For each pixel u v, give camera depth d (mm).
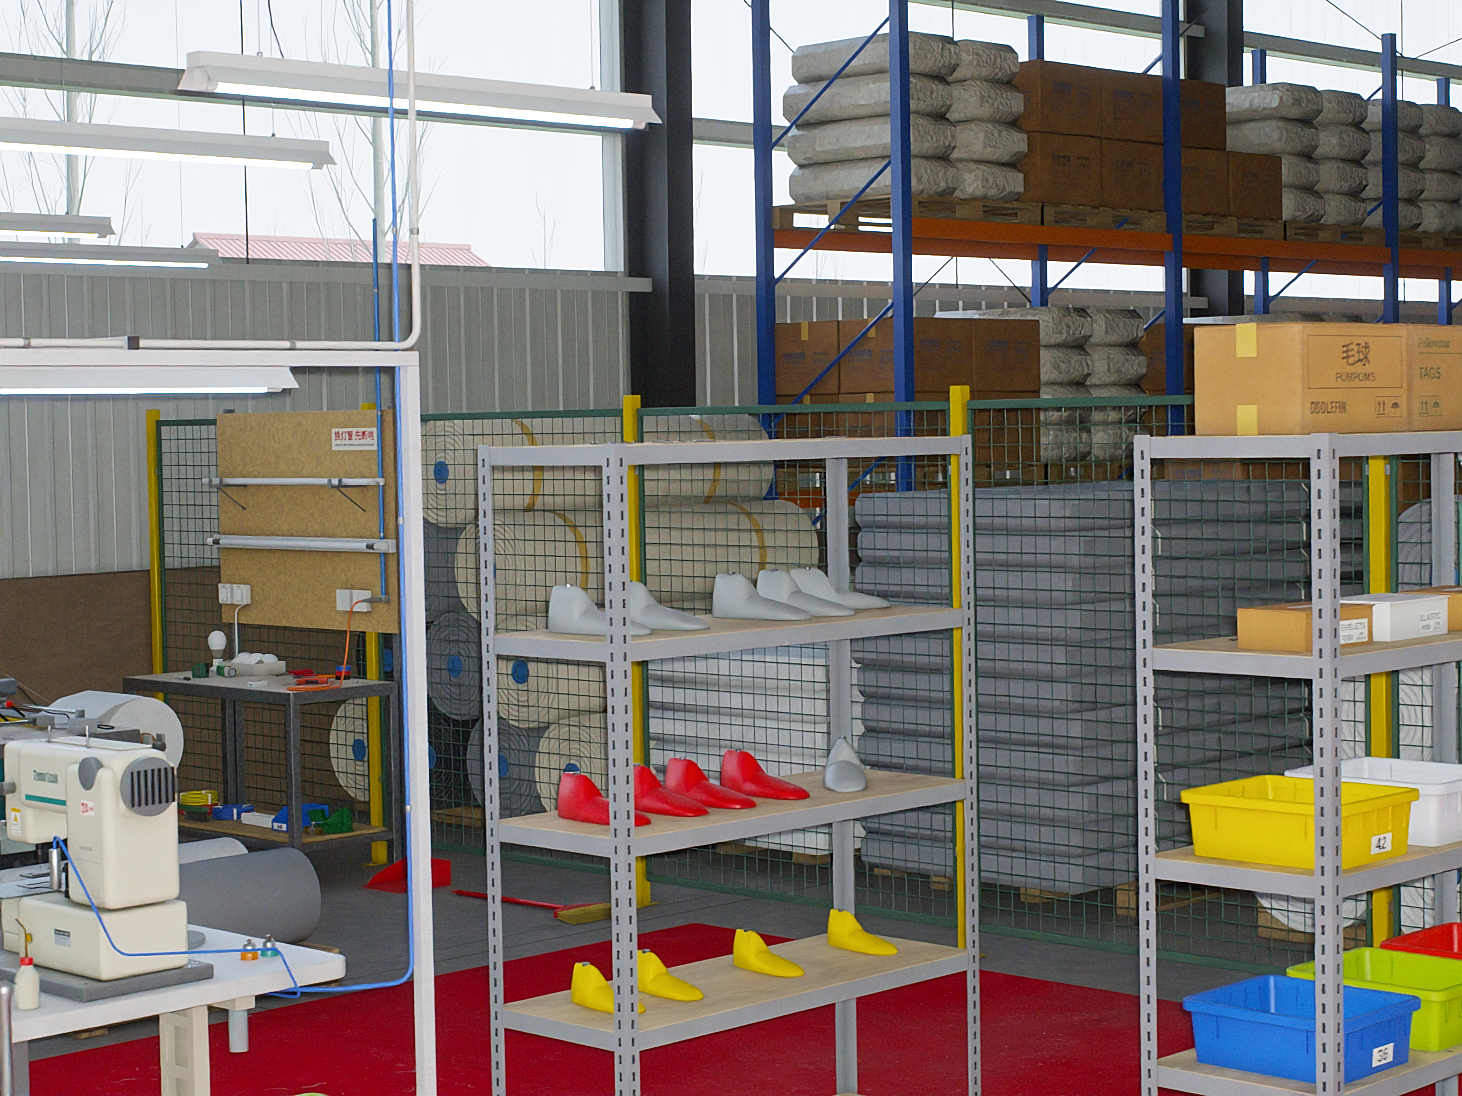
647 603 6234
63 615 12233
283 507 11607
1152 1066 5479
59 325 12351
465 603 12056
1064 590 8860
